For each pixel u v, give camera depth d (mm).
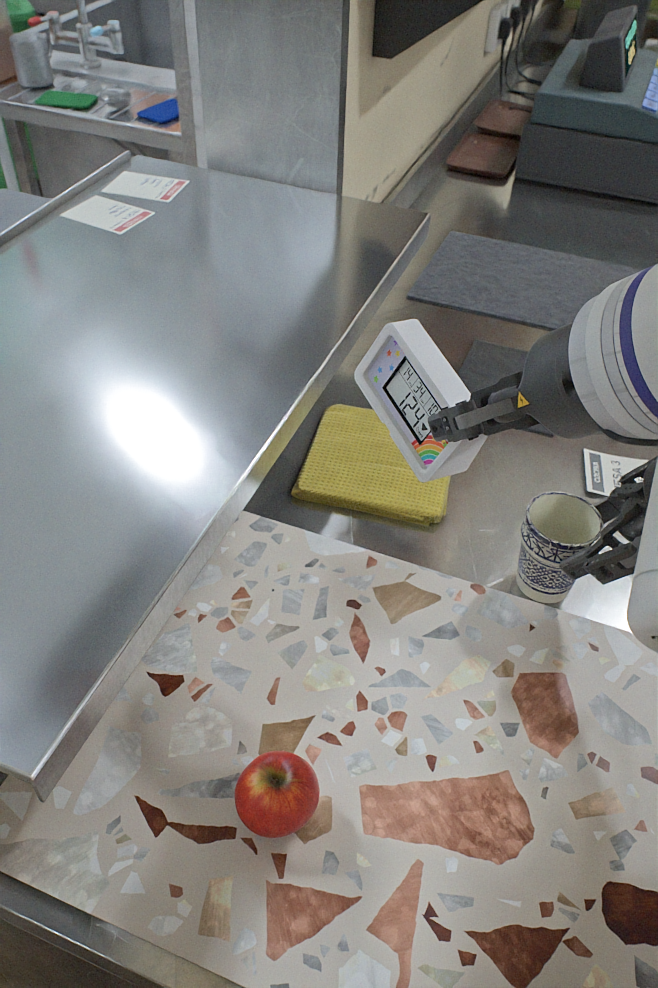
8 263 1002
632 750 726
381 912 622
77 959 641
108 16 2713
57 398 810
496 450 1022
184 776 697
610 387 456
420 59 1398
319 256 1036
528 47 2254
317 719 740
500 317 1247
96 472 734
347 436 1008
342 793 690
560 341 506
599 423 484
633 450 1029
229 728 731
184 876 637
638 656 799
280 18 1043
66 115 1964
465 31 1635
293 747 719
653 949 608
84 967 652
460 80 1712
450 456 644
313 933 610
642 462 1012
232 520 737
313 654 791
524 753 721
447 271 1341
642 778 707
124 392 820
